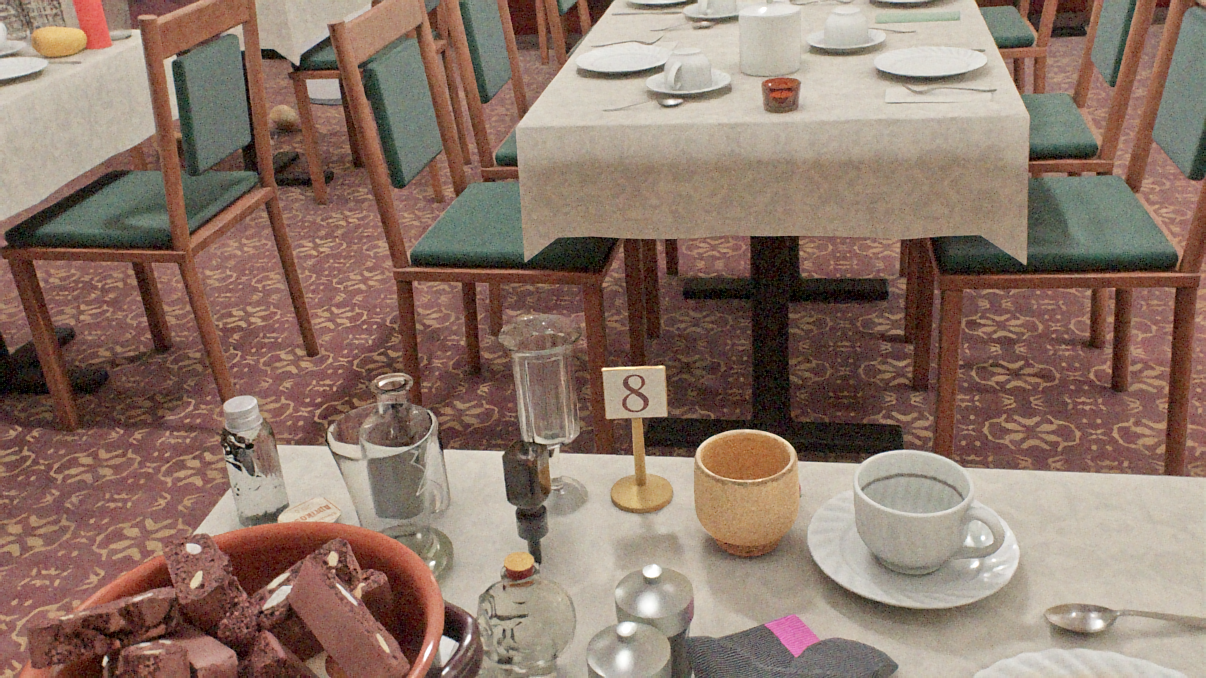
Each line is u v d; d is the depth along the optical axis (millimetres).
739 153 1944
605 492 999
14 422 2763
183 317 3221
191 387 2855
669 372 2754
